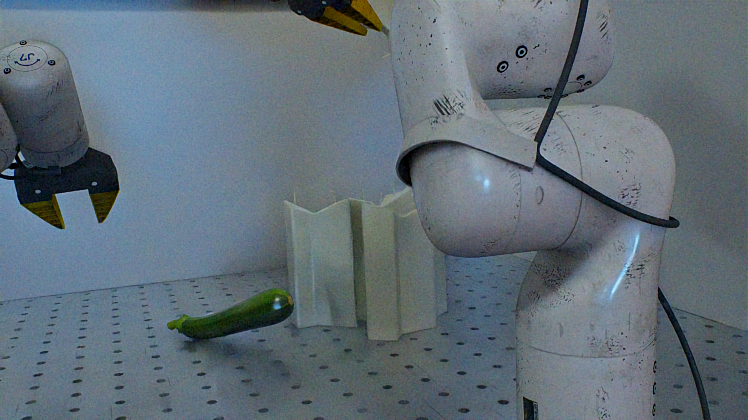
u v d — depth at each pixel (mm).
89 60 1369
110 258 1425
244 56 1474
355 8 983
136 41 1396
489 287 1312
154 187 1439
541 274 487
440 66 426
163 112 1429
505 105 1555
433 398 819
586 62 473
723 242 1029
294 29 1505
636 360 457
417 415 776
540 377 472
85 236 1403
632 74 1175
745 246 994
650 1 1123
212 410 812
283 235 1547
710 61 1023
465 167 411
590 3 465
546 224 430
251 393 857
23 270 1370
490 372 892
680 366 895
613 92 1223
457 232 423
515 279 1365
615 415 457
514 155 411
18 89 704
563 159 424
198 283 1443
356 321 1134
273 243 1541
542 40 453
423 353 972
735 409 757
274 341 1051
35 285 1381
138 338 1093
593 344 450
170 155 1443
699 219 1068
